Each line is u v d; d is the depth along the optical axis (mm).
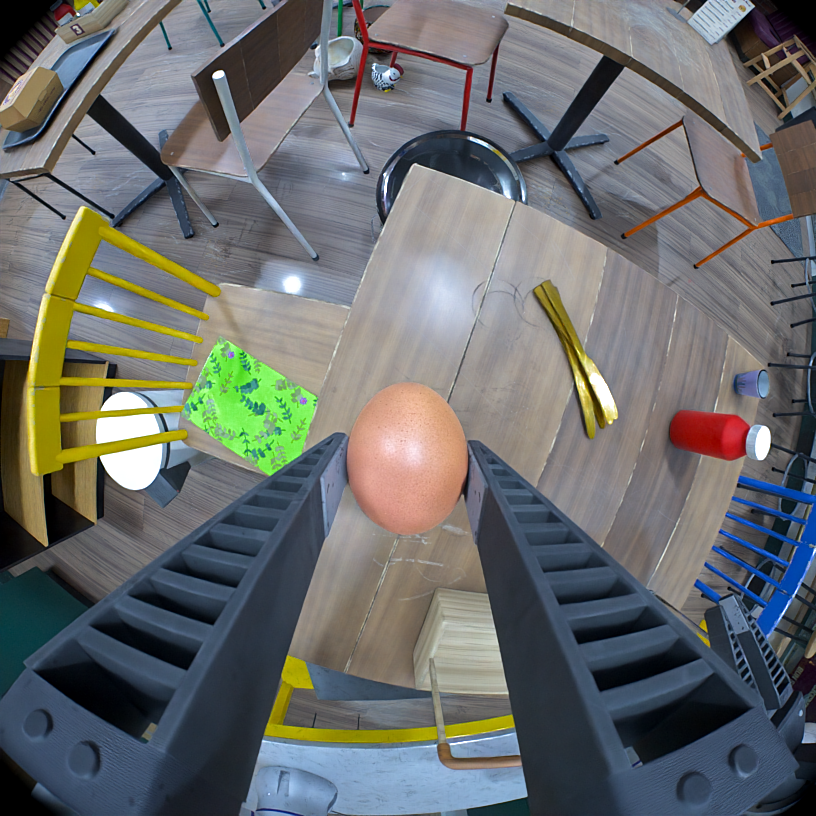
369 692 858
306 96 591
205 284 573
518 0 319
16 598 699
